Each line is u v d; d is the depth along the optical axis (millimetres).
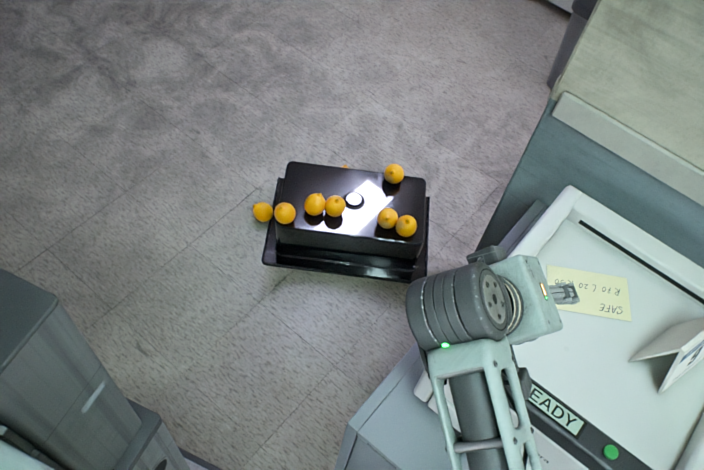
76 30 2466
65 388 562
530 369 886
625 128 1049
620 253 1004
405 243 1870
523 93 2491
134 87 2330
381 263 1980
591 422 852
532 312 596
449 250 2062
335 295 1937
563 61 2386
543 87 2519
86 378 592
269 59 2471
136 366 1763
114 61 2393
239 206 2084
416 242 1871
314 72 2454
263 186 2136
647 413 866
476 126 2372
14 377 481
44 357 509
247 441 1679
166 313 1857
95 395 624
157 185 2101
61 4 2539
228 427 1695
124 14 2539
